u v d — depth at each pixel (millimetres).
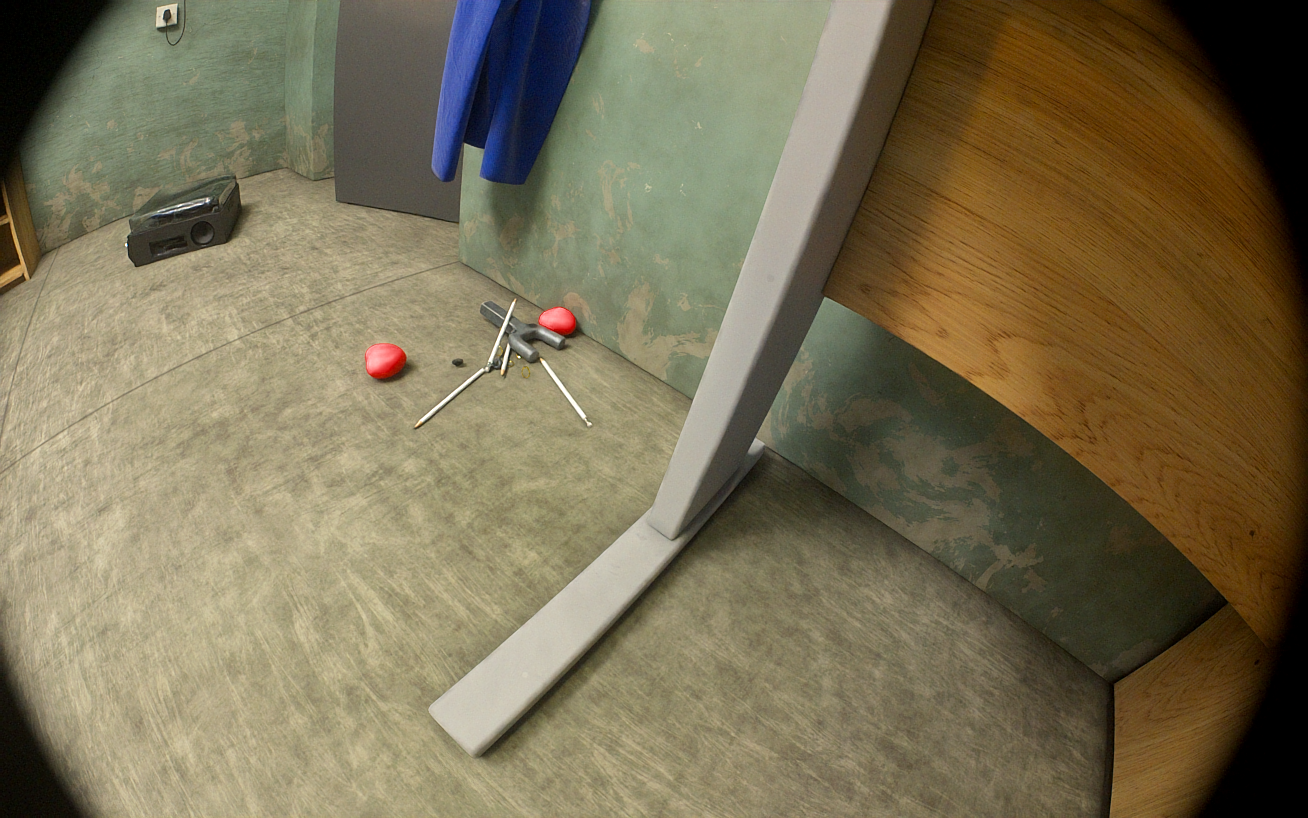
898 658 493
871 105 239
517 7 519
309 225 1071
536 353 773
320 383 631
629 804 331
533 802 316
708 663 456
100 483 371
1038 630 552
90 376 481
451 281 946
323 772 278
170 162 1058
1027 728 418
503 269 943
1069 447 325
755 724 410
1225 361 187
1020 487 506
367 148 1099
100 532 329
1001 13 200
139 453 431
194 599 340
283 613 374
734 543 588
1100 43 158
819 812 341
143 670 259
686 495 469
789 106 481
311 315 755
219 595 357
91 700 201
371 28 851
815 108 237
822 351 618
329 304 794
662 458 678
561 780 337
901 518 648
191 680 281
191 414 511
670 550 513
